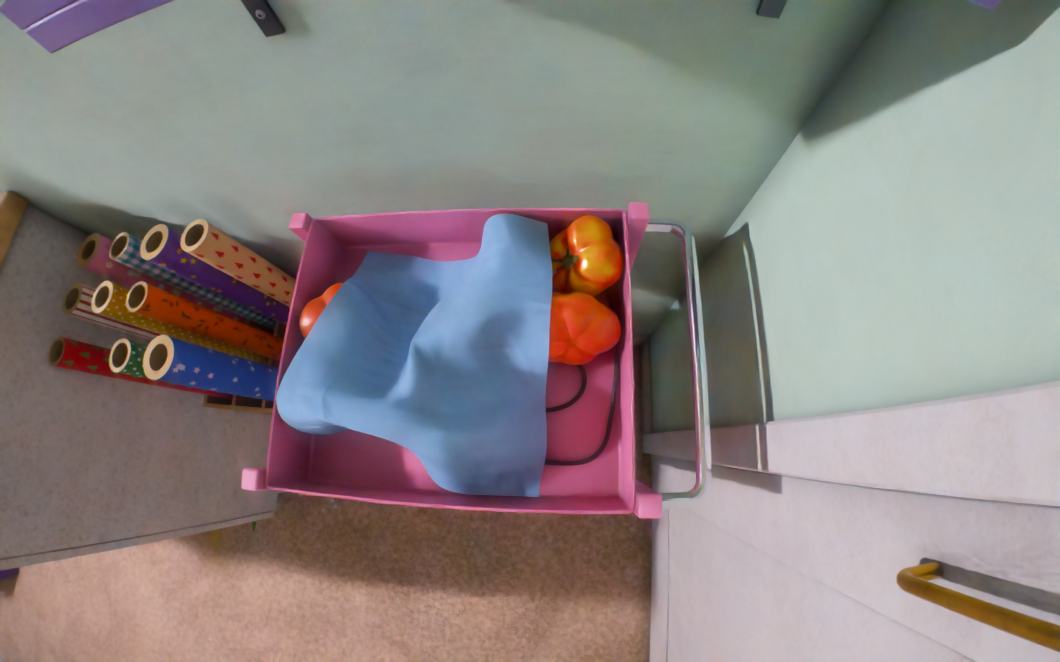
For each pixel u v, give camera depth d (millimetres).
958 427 168
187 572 994
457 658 951
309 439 415
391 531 1047
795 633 333
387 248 482
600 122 350
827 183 304
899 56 201
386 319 434
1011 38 124
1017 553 137
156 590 972
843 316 292
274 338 653
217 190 419
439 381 372
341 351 379
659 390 971
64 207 397
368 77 289
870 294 259
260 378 519
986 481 147
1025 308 140
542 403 415
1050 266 126
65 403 442
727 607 506
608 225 409
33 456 382
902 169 217
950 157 177
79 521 442
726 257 547
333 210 489
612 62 283
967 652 151
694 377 378
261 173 399
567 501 382
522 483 400
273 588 993
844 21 221
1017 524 140
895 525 228
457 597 999
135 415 576
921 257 208
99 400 504
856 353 275
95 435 492
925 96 188
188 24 209
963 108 163
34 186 340
